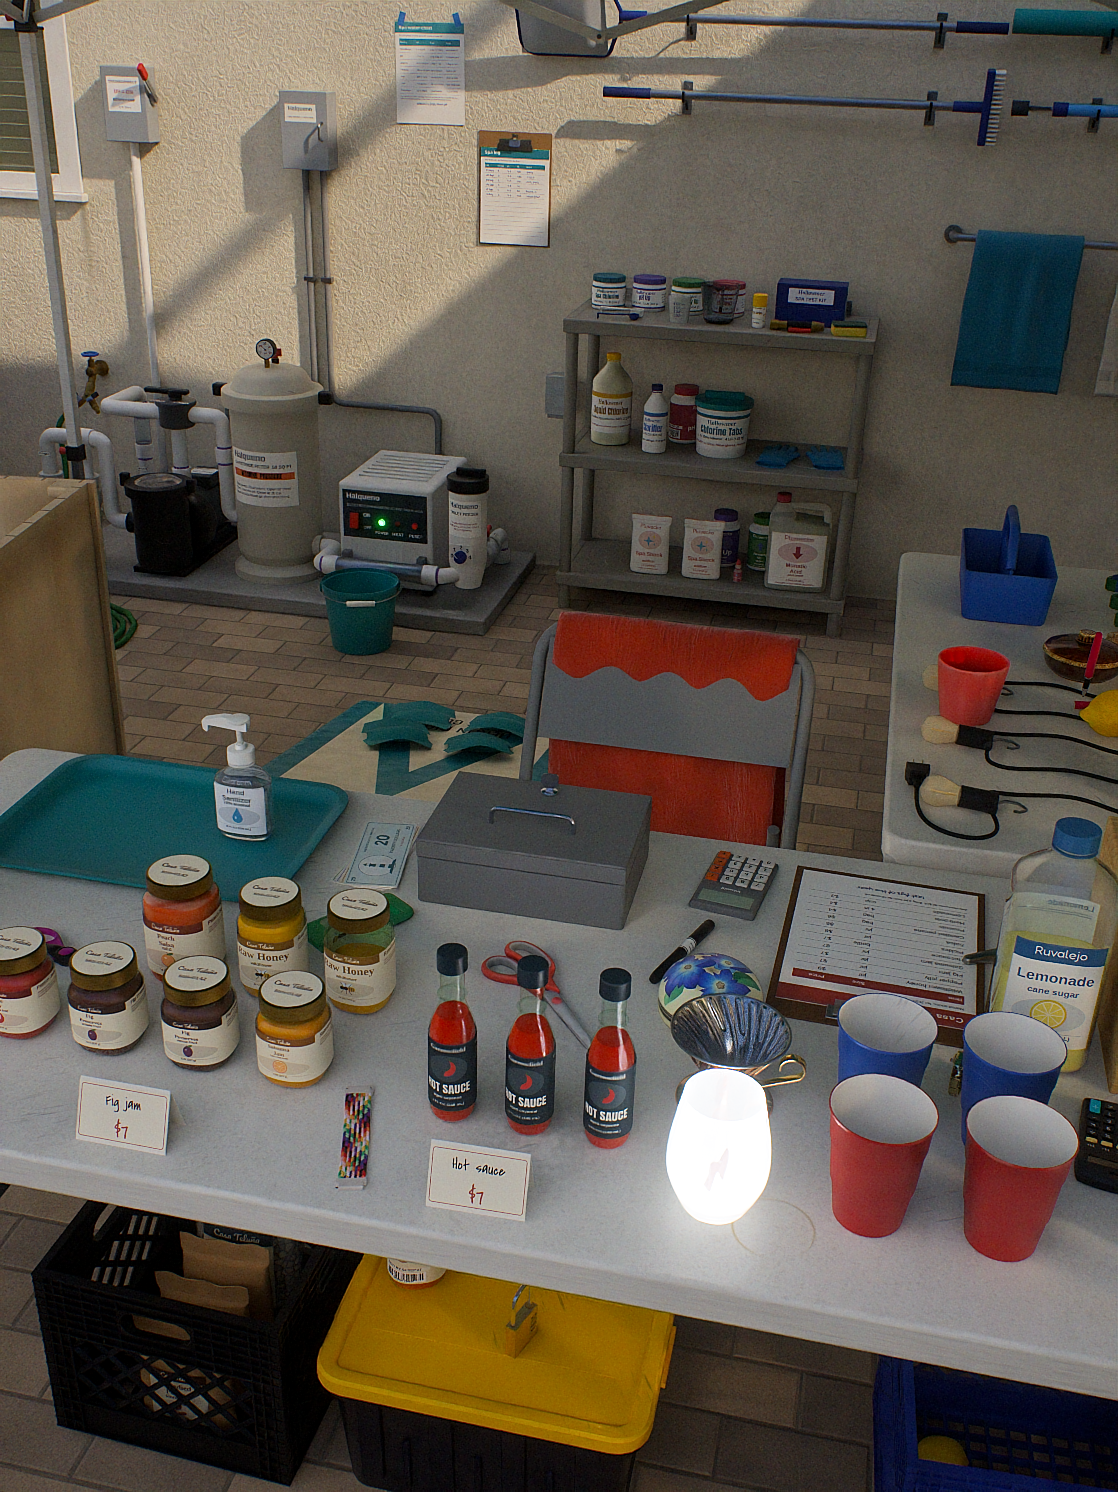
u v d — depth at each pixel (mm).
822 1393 2045
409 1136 1399
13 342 5176
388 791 3140
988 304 4330
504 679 4204
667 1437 1974
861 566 4852
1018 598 2621
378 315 4848
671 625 2335
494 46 4420
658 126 4415
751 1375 2068
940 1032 1564
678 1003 1515
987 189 4292
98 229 4932
